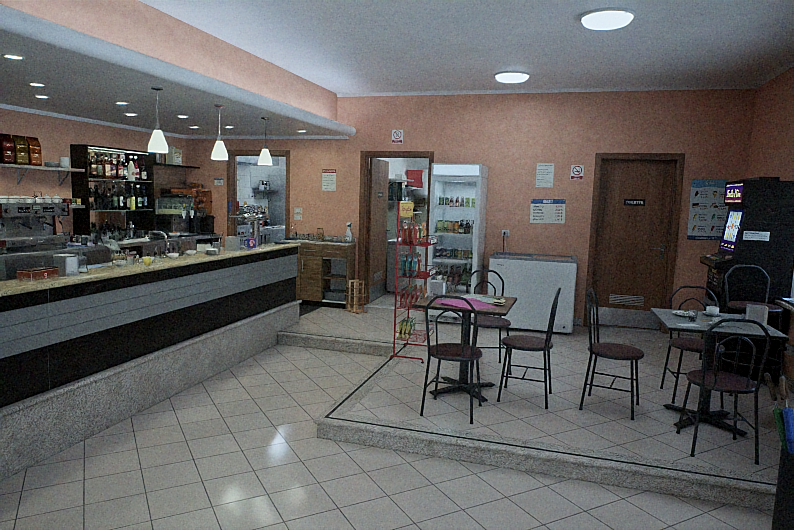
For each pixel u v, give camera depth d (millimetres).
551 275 6532
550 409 4243
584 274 7056
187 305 4794
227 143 8284
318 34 4865
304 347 6255
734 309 5077
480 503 3167
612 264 7052
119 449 3683
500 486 3361
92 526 2840
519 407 4264
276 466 3521
